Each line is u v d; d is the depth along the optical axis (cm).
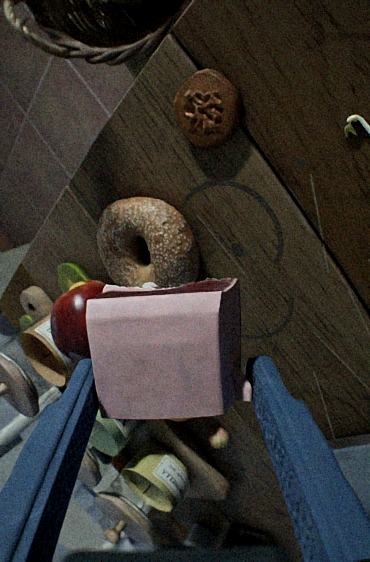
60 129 128.4
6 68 128.0
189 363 12.8
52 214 31.2
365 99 14.5
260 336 24.7
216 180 20.6
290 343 23.5
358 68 14.0
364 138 15.3
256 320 24.2
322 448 9.8
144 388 13.2
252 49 15.9
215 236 22.6
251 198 20.0
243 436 31.8
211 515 44.9
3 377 30.4
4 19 116.0
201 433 35.5
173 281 23.1
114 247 24.9
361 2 12.5
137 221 22.7
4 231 189.8
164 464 35.5
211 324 12.5
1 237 190.3
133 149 22.8
